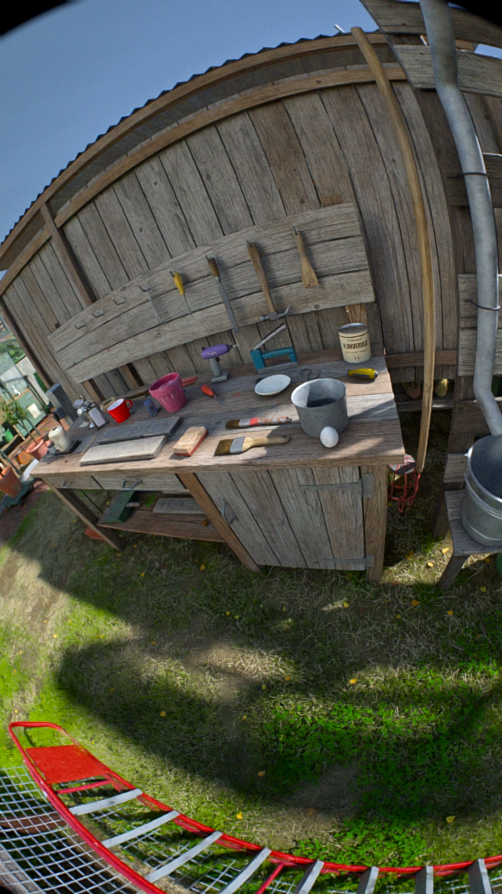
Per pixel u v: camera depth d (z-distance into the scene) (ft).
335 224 2.465
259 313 3.520
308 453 2.297
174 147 2.398
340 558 3.492
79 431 4.700
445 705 2.155
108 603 4.846
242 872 0.781
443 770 1.503
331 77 1.256
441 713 2.071
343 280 2.933
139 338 4.201
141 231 3.488
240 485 2.885
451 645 2.690
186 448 2.757
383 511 2.620
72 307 4.755
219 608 4.255
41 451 9.872
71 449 4.062
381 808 1.404
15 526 8.452
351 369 3.094
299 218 2.511
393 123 0.916
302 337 4.353
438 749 1.763
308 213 2.443
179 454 2.870
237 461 2.514
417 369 4.151
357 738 2.241
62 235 3.525
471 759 1.468
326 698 2.804
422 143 1.722
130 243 3.660
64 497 4.684
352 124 1.813
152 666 3.695
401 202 2.465
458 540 2.561
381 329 3.889
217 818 1.680
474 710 1.915
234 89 1.881
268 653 3.504
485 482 2.663
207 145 2.363
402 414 6.245
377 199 2.540
